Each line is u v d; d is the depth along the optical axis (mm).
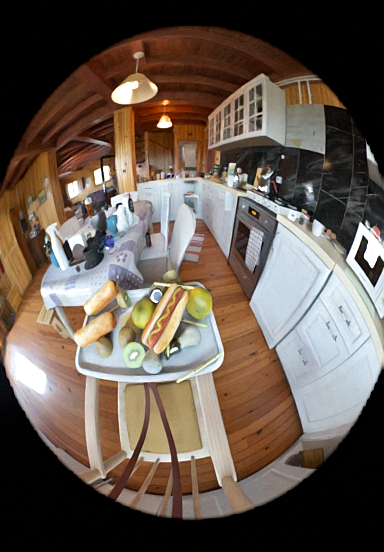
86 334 228
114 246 644
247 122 915
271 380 722
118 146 1506
